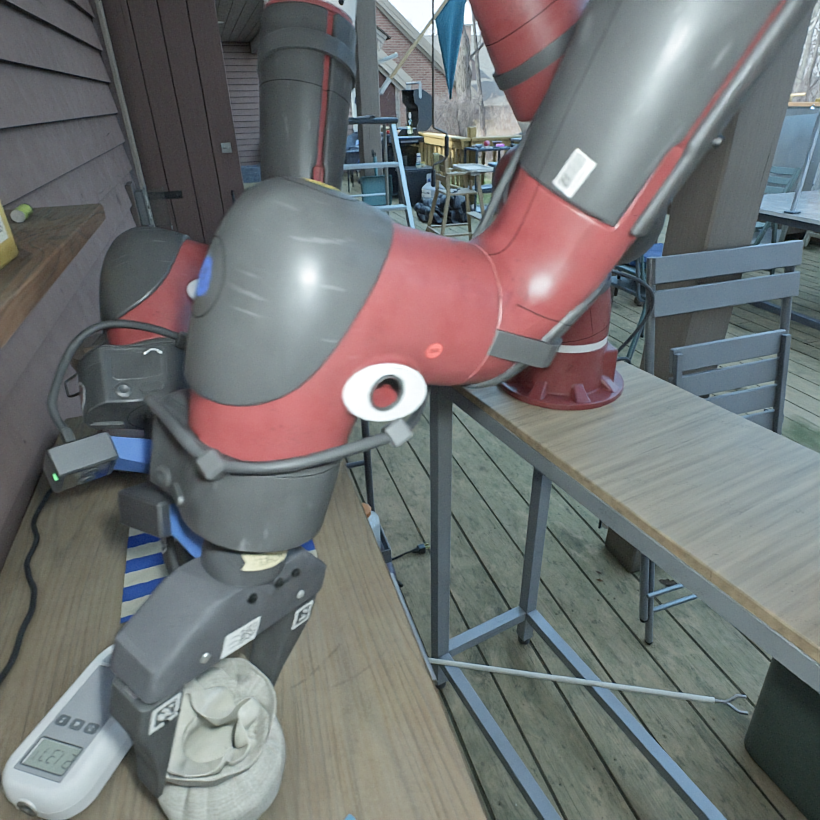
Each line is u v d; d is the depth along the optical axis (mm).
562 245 289
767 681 1197
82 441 406
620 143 254
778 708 1180
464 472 2298
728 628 1604
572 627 1617
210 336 242
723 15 221
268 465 255
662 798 1221
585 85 254
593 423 825
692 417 835
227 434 257
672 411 852
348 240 235
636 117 247
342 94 541
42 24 1327
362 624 552
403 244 263
